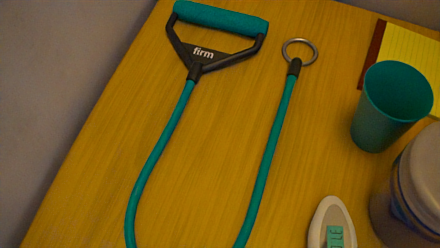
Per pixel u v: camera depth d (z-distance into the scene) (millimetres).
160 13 533
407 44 499
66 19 379
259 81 475
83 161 421
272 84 473
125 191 405
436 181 291
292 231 384
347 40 510
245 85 472
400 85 400
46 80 378
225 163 421
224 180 411
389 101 423
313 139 436
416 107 388
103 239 379
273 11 535
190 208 396
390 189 335
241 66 486
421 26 527
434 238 306
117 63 521
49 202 397
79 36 412
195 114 452
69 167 418
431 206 283
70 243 376
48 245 374
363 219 389
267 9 537
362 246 375
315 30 518
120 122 446
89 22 423
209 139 436
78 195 402
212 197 402
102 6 439
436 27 539
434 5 509
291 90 456
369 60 483
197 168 418
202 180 411
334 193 404
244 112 453
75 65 422
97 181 410
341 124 445
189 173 415
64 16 374
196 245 377
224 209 396
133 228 378
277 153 427
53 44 371
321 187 407
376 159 423
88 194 402
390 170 347
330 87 471
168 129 430
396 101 416
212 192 405
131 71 483
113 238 379
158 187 407
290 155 426
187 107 456
